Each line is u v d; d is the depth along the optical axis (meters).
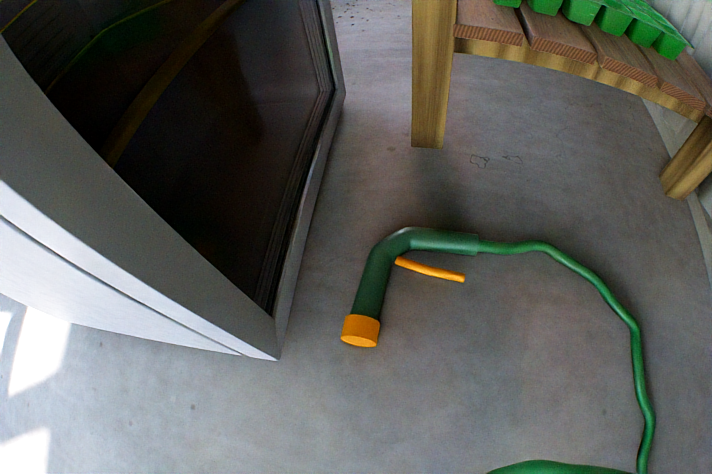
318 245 0.456
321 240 0.458
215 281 0.240
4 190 0.072
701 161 0.335
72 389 0.422
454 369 0.389
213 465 0.375
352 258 0.445
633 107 0.517
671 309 0.382
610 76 0.321
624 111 0.513
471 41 0.342
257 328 0.323
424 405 0.380
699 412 0.330
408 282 0.428
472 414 0.371
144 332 0.358
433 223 0.452
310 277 0.442
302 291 0.437
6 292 0.296
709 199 0.378
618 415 0.350
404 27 0.638
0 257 0.150
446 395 0.381
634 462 0.327
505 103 0.524
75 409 0.411
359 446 0.371
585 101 0.522
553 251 0.408
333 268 0.443
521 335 0.394
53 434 0.400
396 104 0.537
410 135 0.509
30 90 0.064
